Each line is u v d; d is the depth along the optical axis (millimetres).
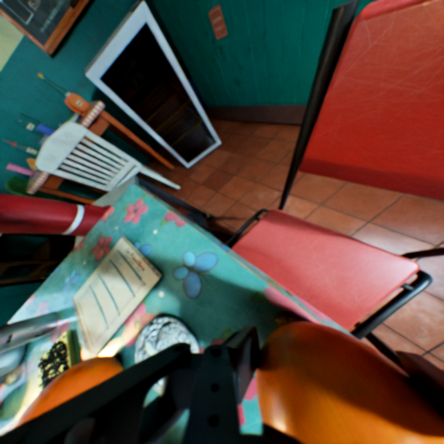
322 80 143
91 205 433
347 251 319
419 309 520
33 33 879
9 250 1655
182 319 153
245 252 424
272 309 120
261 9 604
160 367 50
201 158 1386
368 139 162
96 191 1680
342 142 180
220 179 1181
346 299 295
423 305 519
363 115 147
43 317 257
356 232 673
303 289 333
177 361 56
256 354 79
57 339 245
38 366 229
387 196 665
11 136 1105
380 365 57
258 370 73
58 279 319
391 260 284
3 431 229
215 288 148
